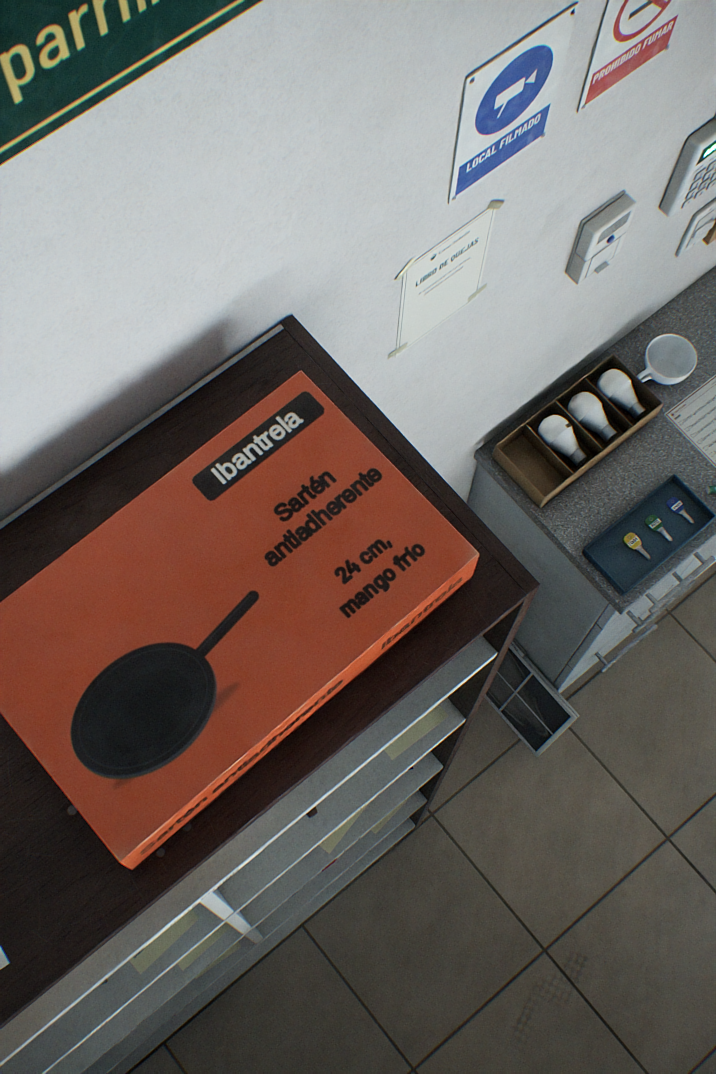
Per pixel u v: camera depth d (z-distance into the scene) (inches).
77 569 44.97
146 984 64.31
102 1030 77.44
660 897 112.47
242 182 42.12
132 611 44.42
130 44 33.11
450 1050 107.84
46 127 33.39
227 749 42.71
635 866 113.46
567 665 103.99
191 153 38.92
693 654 120.48
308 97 40.88
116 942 51.53
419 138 48.08
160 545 45.31
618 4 50.32
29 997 42.63
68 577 44.86
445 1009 109.01
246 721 43.06
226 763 42.54
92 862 44.23
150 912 51.96
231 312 48.66
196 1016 108.71
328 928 111.32
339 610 44.49
